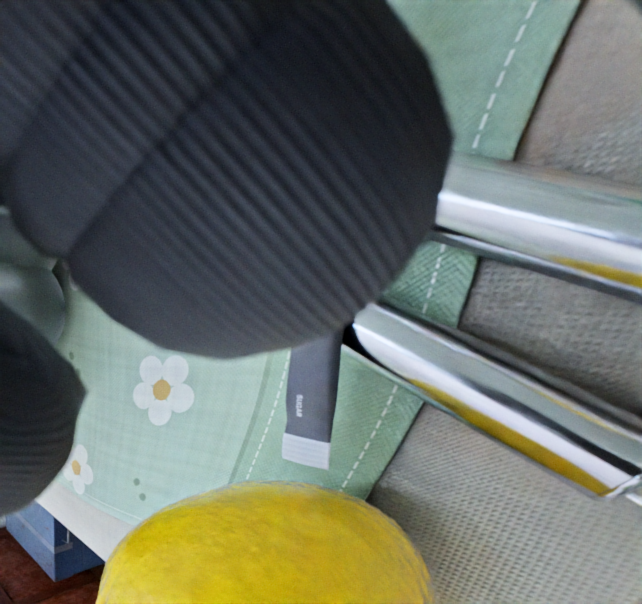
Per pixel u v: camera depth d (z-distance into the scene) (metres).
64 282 0.221
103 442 0.224
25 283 0.178
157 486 0.194
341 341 0.096
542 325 0.085
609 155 0.075
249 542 0.085
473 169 0.075
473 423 0.085
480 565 0.102
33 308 0.182
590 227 0.066
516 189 0.071
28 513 1.708
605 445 0.071
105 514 0.242
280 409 0.135
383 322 0.092
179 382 0.169
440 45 0.087
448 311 0.095
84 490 0.252
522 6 0.077
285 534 0.086
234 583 0.080
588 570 0.087
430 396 0.089
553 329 0.084
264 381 0.138
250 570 0.082
